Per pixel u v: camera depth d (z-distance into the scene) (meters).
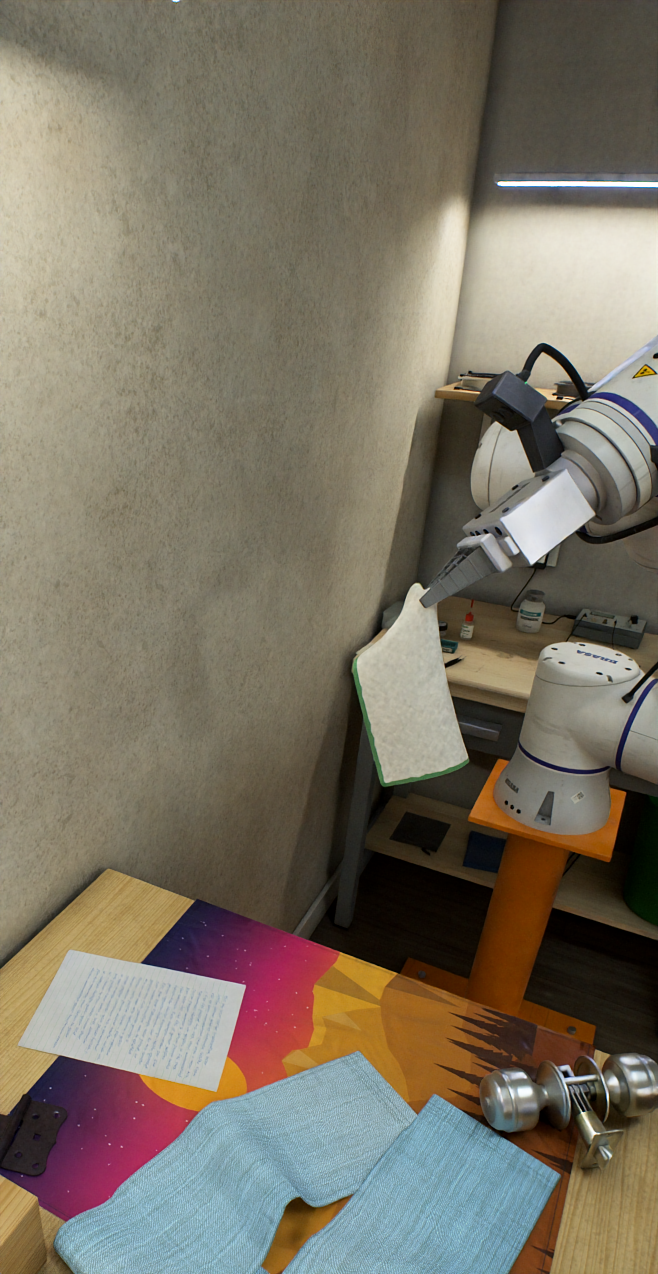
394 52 1.215
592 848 1.380
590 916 2.012
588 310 1.755
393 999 0.906
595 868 2.163
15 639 0.826
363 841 2.086
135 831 1.171
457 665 1.788
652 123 1.550
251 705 1.424
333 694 1.830
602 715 1.297
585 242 1.700
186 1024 0.874
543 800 1.410
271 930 1.001
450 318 1.854
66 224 0.723
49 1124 0.765
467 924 2.240
